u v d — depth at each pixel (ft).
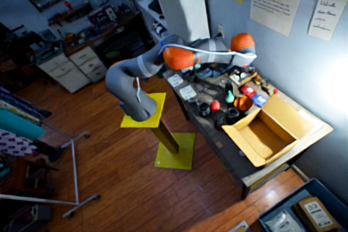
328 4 2.215
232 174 5.244
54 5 9.108
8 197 4.431
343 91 2.653
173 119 7.819
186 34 4.894
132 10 10.016
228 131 3.038
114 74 3.325
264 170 3.049
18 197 4.623
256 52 3.939
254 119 3.557
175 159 6.675
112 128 8.575
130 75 3.539
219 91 4.323
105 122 8.952
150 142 7.481
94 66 10.185
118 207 6.300
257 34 3.595
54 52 9.360
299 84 3.327
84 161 7.923
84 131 9.025
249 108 3.723
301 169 4.997
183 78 4.954
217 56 3.046
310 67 2.916
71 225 6.431
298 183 5.168
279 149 3.159
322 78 2.834
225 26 4.465
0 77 12.462
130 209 6.139
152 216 5.805
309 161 4.430
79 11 9.521
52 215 6.877
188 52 2.881
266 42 3.493
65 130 9.495
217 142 3.591
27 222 6.726
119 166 7.251
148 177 6.618
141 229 5.680
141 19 10.775
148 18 6.839
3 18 8.628
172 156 6.781
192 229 5.279
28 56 12.416
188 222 5.412
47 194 7.359
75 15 9.510
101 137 8.450
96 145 8.255
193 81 4.696
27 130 5.498
